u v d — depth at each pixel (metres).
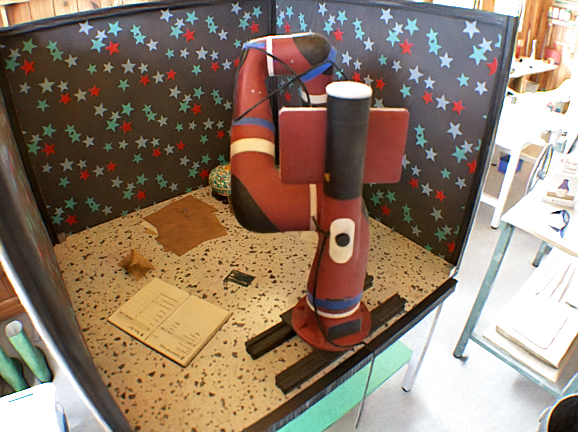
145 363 0.920
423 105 1.131
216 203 1.589
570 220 1.245
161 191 1.577
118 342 0.973
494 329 1.642
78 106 1.214
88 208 1.395
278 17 1.513
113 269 1.229
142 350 0.955
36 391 1.203
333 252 0.819
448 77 1.028
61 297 0.797
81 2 1.543
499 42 0.868
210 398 0.844
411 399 1.576
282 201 0.828
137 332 0.994
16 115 1.063
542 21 4.874
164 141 1.489
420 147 1.197
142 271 1.204
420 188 1.254
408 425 1.468
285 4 1.450
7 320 1.892
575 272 1.942
